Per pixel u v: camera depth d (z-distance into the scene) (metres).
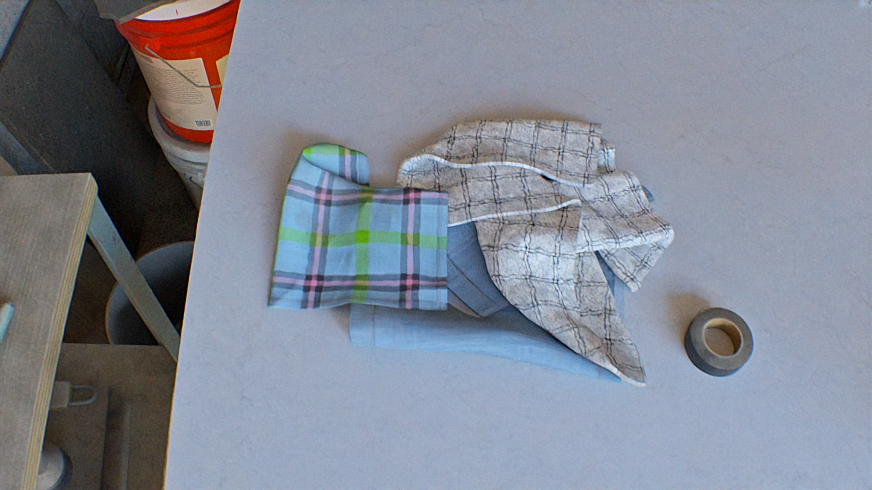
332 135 0.781
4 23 1.223
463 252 0.699
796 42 0.901
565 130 0.762
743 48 0.886
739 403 0.629
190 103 1.258
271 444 0.600
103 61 1.742
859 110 0.839
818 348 0.660
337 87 0.819
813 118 0.826
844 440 0.609
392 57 0.847
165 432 0.907
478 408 0.623
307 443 0.602
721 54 0.877
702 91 0.838
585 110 0.812
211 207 0.726
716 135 0.801
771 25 0.917
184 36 1.102
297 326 0.660
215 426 0.606
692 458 0.602
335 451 0.599
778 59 0.879
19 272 0.596
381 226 0.697
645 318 0.674
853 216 0.748
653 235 0.696
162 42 1.122
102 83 1.553
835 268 0.710
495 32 0.877
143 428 0.908
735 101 0.832
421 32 0.872
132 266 0.783
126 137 1.645
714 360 0.631
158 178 1.768
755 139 0.801
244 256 0.697
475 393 0.631
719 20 0.914
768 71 0.865
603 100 0.822
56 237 0.617
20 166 1.328
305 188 0.709
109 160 1.561
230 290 0.677
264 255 0.698
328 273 0.689
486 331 0.627
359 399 0.625
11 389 0.538
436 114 0.801
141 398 0.930
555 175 0.724
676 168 0.772
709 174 0.770
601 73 0.846
